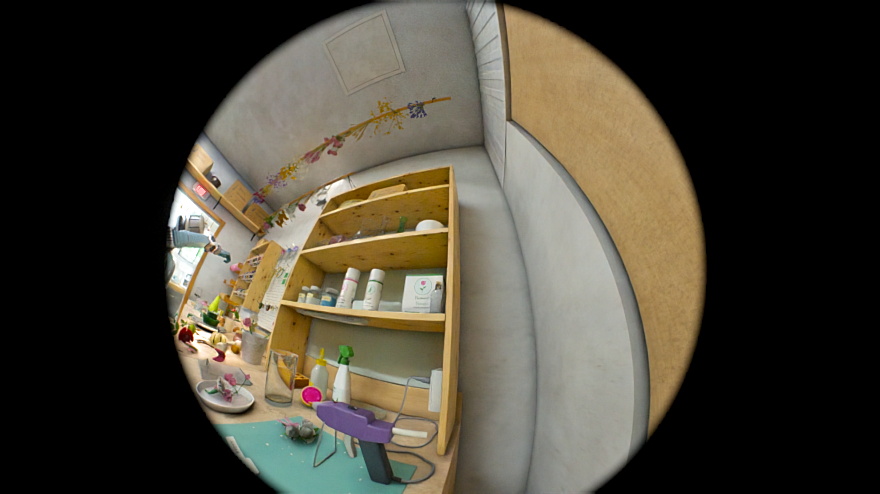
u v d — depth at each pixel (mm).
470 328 625
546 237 443
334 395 428
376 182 855
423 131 1276
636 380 95
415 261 730
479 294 684
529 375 483
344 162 1541
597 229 219
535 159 412
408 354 610
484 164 1160
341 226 929
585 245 252
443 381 336
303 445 157
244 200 1346
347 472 134
